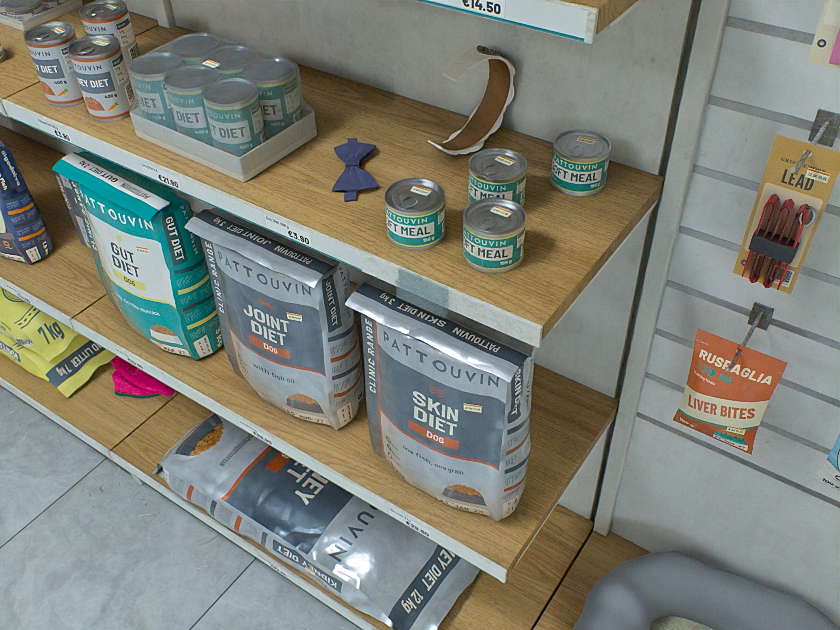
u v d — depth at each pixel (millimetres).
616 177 1127
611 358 1389
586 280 989
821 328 1121
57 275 1736
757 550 1456
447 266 996
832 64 848
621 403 1414
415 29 1226
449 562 1589
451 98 1262
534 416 1415
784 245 981
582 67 1101
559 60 1115
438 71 1247
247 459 1689
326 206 1096
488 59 1157
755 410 1133
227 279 1286
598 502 1709
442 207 1003
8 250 1741
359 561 1520
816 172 916
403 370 1133
